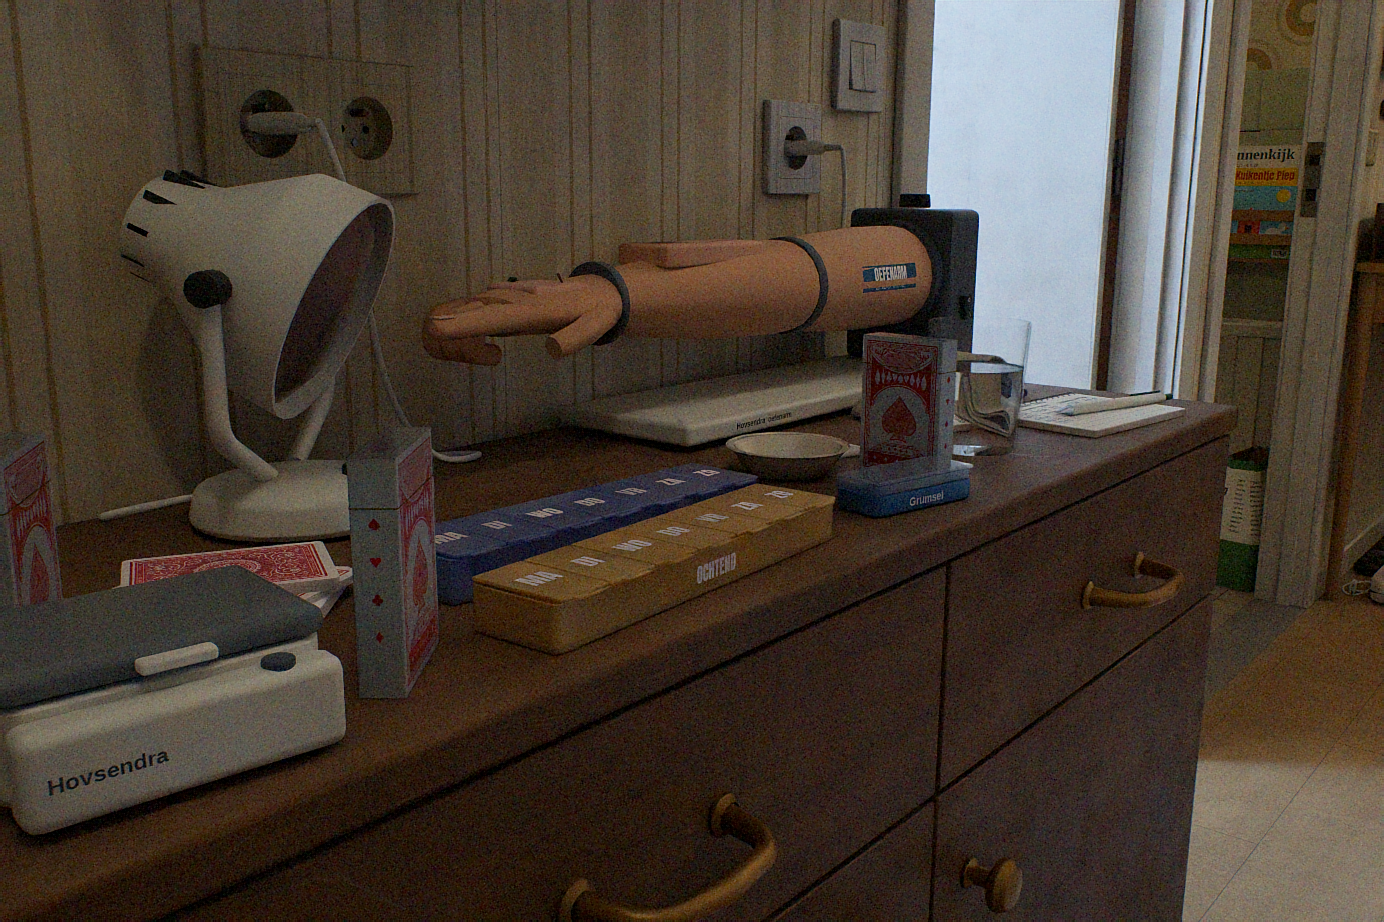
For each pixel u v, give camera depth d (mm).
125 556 638
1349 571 3321
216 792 391
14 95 652
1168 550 1015
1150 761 1057
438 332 738
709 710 557
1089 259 2080
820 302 1032
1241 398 3343
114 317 708
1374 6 2731
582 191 976
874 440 822
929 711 725
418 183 845
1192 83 1989
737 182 1123
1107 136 2031
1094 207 2061
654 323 898
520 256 936
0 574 441
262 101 766
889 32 1279
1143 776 1048
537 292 807
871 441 823
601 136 984
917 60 1306
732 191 1119
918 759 723
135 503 733
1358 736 2319
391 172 827
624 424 919
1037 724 855
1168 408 1048
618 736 511
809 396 1007
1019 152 2107
